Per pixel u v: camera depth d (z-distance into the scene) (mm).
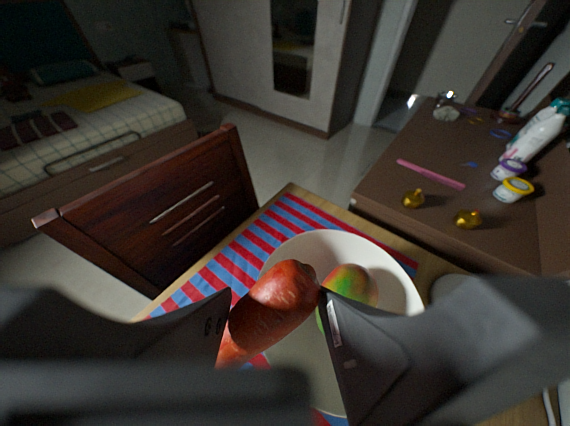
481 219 430
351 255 362
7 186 1132
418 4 2286
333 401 223
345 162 1884
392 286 316
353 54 1699
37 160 1178
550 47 1083
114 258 381
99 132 1352
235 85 2559
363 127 2345
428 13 2281
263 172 1788
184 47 2843
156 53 2907
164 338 57
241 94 2592
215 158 485
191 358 75
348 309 83
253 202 652
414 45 2521
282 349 278
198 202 496
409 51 2586
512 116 783
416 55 2568
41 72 1875
